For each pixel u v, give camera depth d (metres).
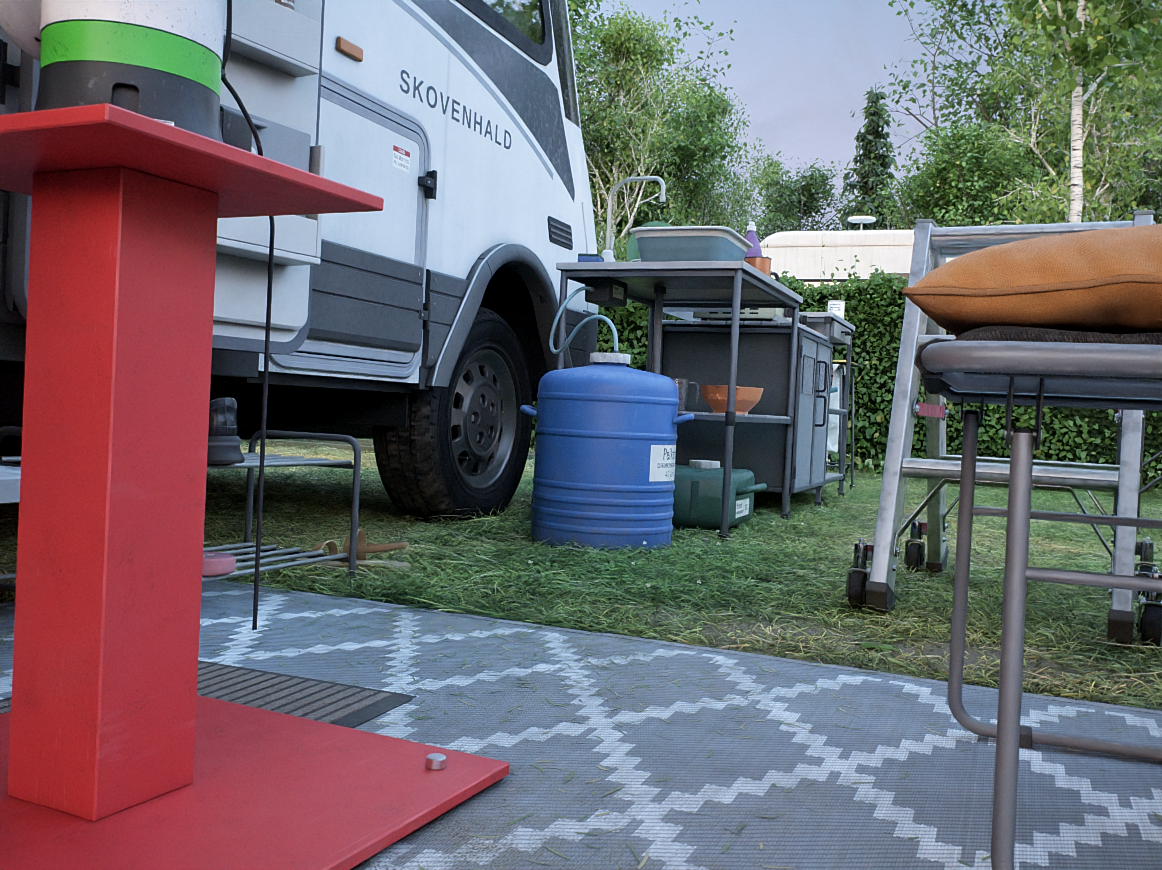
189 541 0.869
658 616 1.827
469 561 2.265
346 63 2.328
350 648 1.465
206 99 0.839
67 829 0.784
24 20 0.924
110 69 0.788
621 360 2.702
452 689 1.283
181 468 0.857
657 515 2.625
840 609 1.968
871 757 1.102
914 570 2.448
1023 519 0.763
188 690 0.877
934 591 2.111
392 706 1.194
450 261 2.791
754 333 3.765
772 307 3.644
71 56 0.789
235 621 1.595
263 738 1.013
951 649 1.187
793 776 1.031
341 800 0.867
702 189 35.789
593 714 1.205
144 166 0.788
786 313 3.865
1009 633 0.757
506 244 3.024
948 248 2.242
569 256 3.509
